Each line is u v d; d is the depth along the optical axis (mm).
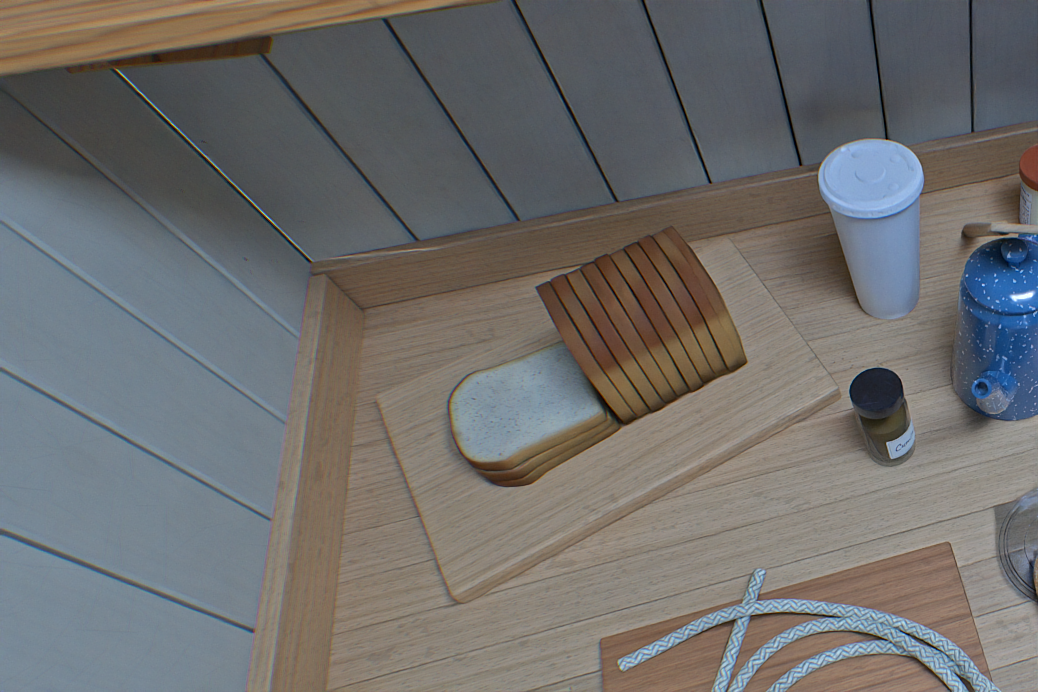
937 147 880
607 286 672
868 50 778
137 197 601
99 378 530
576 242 840
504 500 702
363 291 812
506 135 740
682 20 703
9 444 463
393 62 661
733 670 637
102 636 488
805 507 725
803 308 840
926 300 848
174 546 554
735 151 825
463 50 670
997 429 769
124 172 593
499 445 686
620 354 667
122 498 524
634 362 681
